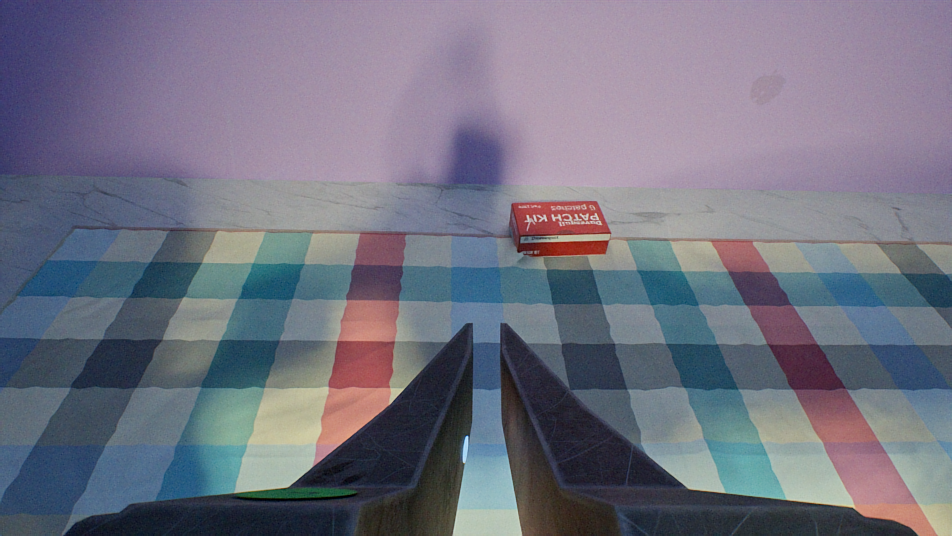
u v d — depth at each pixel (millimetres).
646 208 569
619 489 67
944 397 406
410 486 70
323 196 559
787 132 557
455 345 112
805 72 514
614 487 69
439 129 542
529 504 91
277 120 530
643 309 459
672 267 500
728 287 484
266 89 509
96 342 408
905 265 518
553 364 412
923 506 343
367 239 510
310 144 549
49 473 333
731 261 510
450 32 479
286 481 336
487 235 523
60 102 511
